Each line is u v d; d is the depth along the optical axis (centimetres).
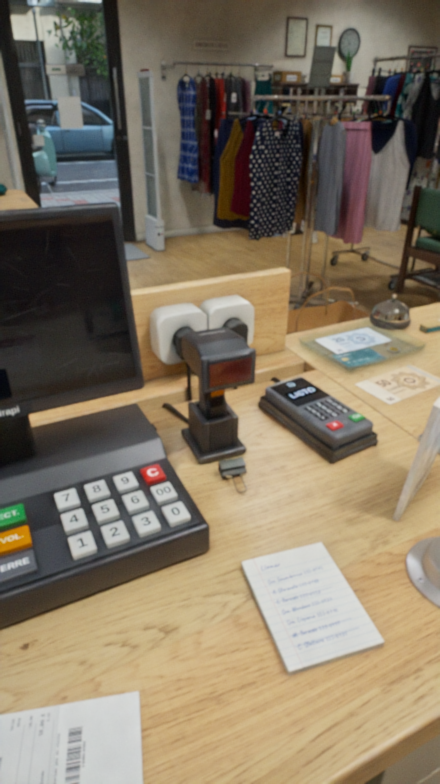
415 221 373.8
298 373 94.5
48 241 49.1
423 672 42.8
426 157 377.2
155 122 507.9
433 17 590.0
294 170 318.6
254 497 61.5
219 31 496.9
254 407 79.5
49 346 51.6
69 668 43.1
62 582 46.5
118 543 49.2
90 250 51.0
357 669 43.0
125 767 36.6
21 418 56.0
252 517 58.6
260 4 502.5
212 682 42.0
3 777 36.0
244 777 36.2
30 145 470.3
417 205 370.7
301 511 59.5
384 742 38.1
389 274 447.2
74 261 50.6
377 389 84.3
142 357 84.4
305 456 68.6
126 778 36.0
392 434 73.1
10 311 49.2
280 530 56.8
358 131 282.9
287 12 516.9
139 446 60.6
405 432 73.6
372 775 39.0
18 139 464.1
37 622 46.8
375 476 65.0
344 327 107.3
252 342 93.1
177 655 44.1
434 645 44.9
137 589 50.0
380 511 59.5
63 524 51.0
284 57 535.4
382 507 60.1
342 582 49.9
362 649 44.0
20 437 57.0
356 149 287.2
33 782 35.8
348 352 95.6
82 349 53.1
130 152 509.9
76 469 57.5
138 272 451.8
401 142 293.4
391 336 103.2
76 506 53.8
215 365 58.0
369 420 69.4
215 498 61.4
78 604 48.5
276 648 44.6
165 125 513.2
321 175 309.9
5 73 438.5
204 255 500.9
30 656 44.0
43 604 46.7
